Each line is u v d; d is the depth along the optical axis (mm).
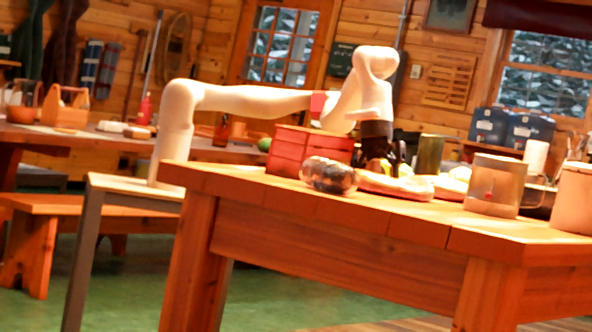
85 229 2949
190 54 10105
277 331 5035
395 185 2573
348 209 2288
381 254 2325
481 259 2202
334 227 2379
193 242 2549
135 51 9534
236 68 9981
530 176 3615
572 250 2285
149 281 5668
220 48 10069
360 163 2762
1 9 8237
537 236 2256
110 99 9453
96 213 2948
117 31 9296
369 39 9309
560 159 8512
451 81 8925
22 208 4609
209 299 2595
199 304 2570
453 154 8311
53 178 5913
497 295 2187
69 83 8767
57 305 4722
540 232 2368
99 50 9050
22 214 4797
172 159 3087
